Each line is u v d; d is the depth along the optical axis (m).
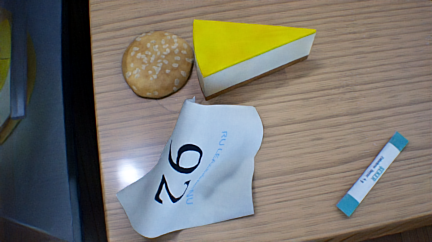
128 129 0.506
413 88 0.517
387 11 0.550
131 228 0.472
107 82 0.524
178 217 0.464
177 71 0.514
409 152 0.493
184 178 0.429
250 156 0.493
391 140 0.491
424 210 0.472
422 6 0.553
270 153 0.496
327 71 0.525
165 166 0.430
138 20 0.550
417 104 0.511
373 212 0.473
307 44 0.493
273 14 0.550
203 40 0.468
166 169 0.429
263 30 0.471
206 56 0.462
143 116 0.511
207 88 0.486
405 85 0.519
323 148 0.496
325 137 0.500
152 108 0.514
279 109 0.511
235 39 0.468
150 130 0.505
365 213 0.473
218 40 0.468
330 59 0.530
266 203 0.479
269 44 0.466
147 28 0.546
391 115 0.507
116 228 0.472
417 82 0.520
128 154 0.497
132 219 0.455
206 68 0.458
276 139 0.500
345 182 0.484
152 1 0.558
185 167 0.425
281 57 0.495
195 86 0.521
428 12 0.550
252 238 0.467
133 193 0.478
